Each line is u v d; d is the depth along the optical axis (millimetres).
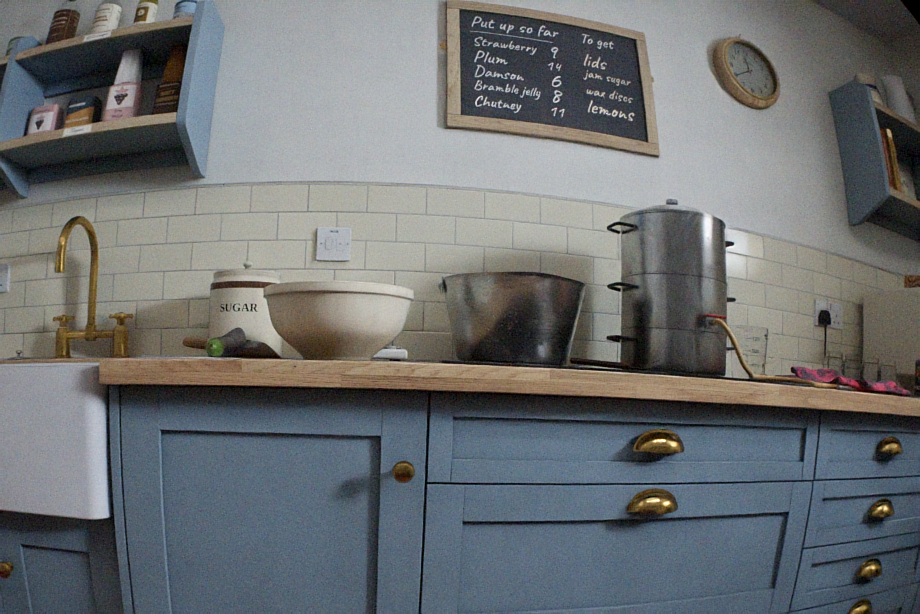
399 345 1466
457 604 956
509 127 1395
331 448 919
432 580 941
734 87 1372
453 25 1353
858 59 1386
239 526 929
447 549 936
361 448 920
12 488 884
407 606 945
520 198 1430
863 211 1372
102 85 1341
